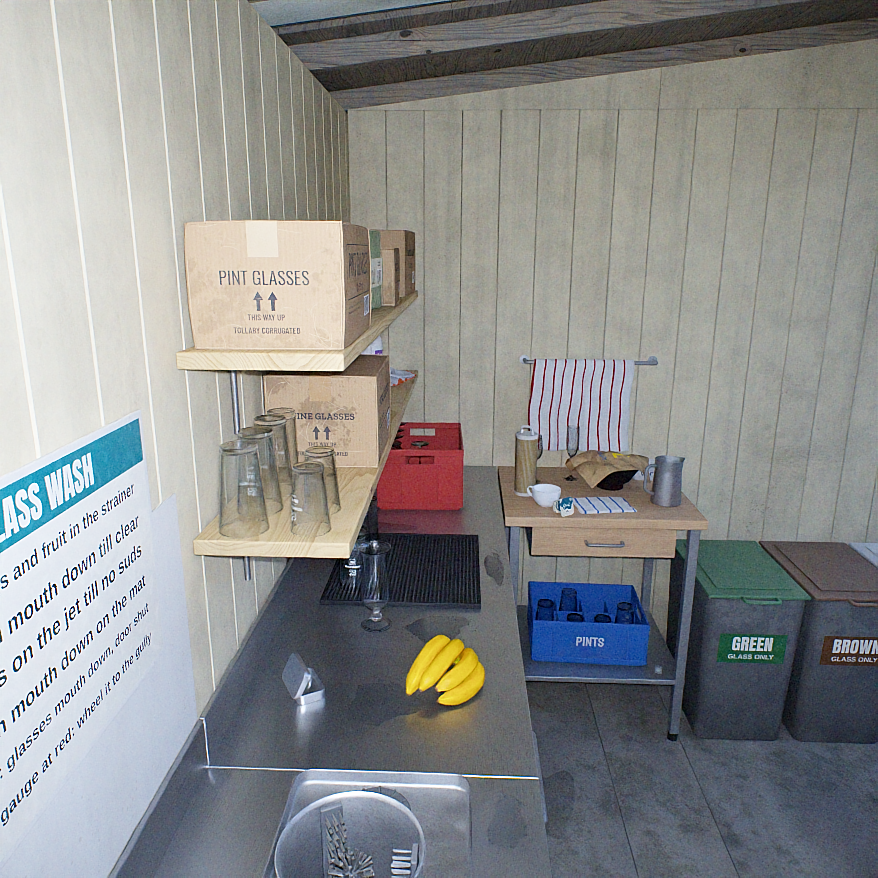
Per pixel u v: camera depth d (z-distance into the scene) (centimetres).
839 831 226.2
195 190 120.5
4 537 70.0
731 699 262.8
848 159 266.3
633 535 247.5
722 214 273.3
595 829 226.7
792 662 257.9
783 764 255.6
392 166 274.1
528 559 314.1
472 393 295.8
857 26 256.1
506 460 302.7
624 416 286.1
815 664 257.1
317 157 217.7
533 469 263.2
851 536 304.7
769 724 265.2
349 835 95.6
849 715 262.6
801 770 252.7
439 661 144.8
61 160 80.6
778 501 302.1
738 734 267.1
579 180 272.4
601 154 269.6
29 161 74.7
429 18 199.4
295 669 146.4
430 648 148.6
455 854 107.7
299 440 158.2
